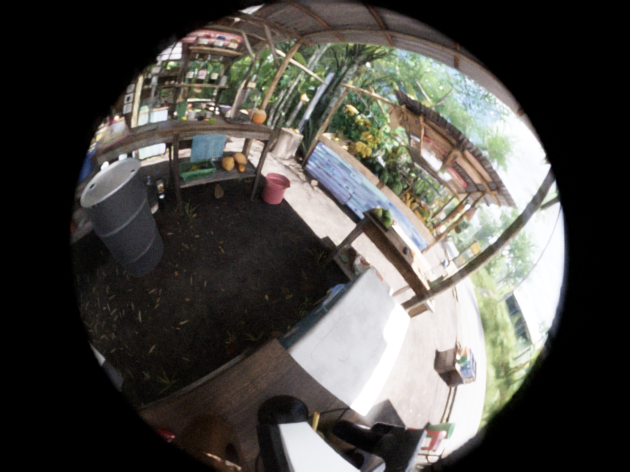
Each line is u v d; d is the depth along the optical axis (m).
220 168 1.222
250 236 1.335
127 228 0.345
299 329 0.540
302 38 0.444
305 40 0.484
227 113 3.666
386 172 2.215
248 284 1.060
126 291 0.416
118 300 0.328
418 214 2.000
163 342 0.456
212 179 1.078
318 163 2.724
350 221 2.418
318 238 1.778
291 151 2.809
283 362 0.168
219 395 0.094
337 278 1.535
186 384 0.378
